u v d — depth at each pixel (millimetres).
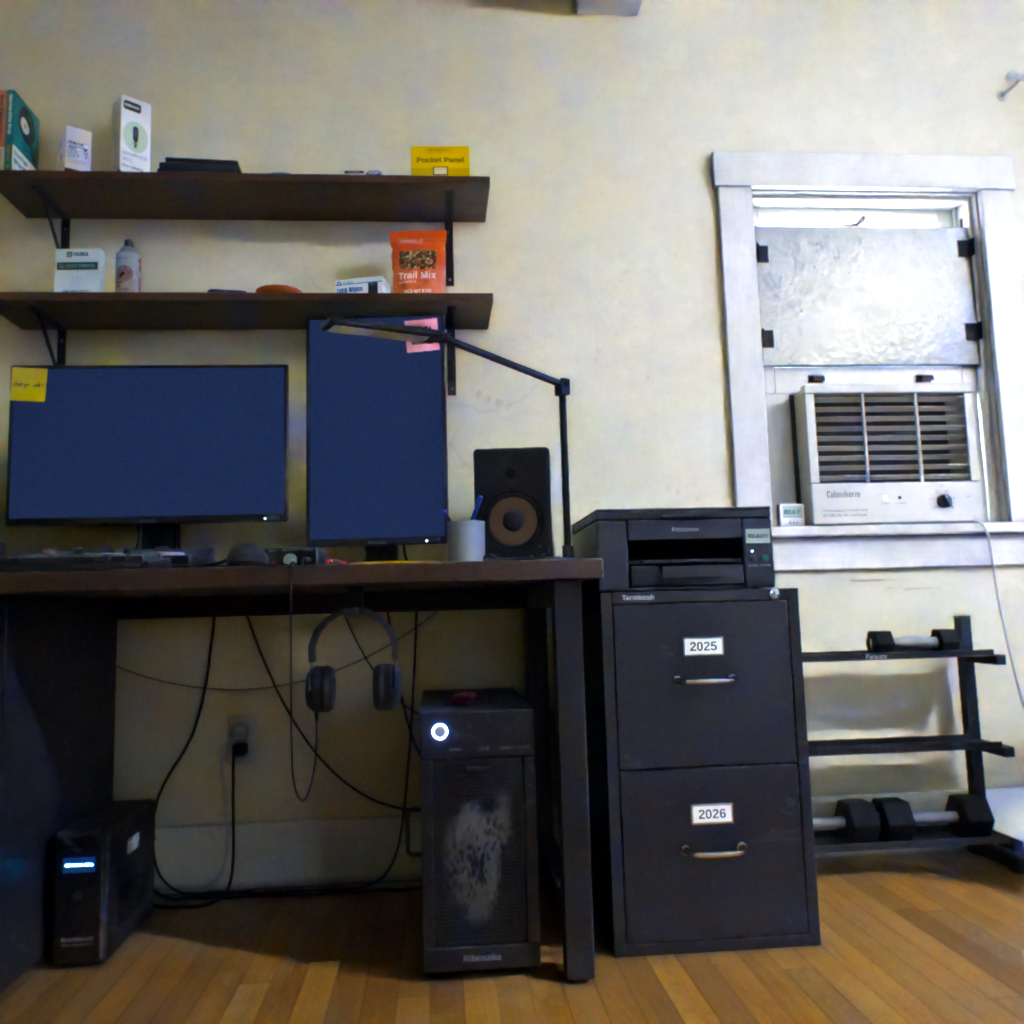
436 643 2237
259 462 1987
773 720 1710
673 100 2469
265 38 2394
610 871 1659
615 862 1654
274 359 2291
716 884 1664
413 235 2233
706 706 1703
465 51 2436
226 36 2385
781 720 1712
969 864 2145
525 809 1590
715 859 1670
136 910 1836
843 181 2456
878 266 2489
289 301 2095
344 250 2341
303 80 2388
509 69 2441
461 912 1563
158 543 2009
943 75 2548
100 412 1971
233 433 1990
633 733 1685
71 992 1548
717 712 1703
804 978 1523
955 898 1906
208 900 2031
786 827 1688
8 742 1548
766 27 2520
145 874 1895
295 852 2133
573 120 2438
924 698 2323
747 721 1706
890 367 2480
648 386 2364
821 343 2447
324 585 1554
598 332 2371
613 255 2400
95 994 1537
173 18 2379
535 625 2119
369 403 2015
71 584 1490
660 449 2346
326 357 2030
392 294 2110
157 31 2371
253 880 2117
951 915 1805
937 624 2350
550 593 1692
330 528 1984
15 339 2243
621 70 2468
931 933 1711
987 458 2455
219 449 1983
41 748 1676
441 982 1548
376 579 1533
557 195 2408
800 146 2484
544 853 1878
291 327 2285
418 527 1979
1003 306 2454
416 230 2363
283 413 2004
